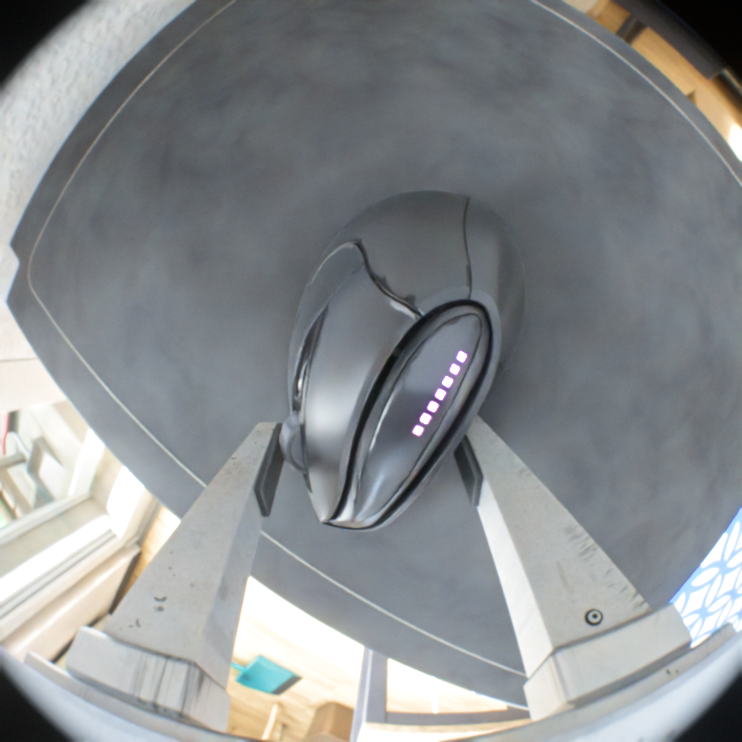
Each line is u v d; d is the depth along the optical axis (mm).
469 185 135
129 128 140
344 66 132
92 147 142
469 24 125
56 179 145
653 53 832
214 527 73
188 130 139
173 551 65
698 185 125
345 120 135
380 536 150
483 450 96
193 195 142
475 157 134
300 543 152
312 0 128
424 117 133
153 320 148
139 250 146
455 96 131
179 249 144
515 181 134
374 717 331
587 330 137
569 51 122
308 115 136
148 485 155
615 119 126
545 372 140
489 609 150
